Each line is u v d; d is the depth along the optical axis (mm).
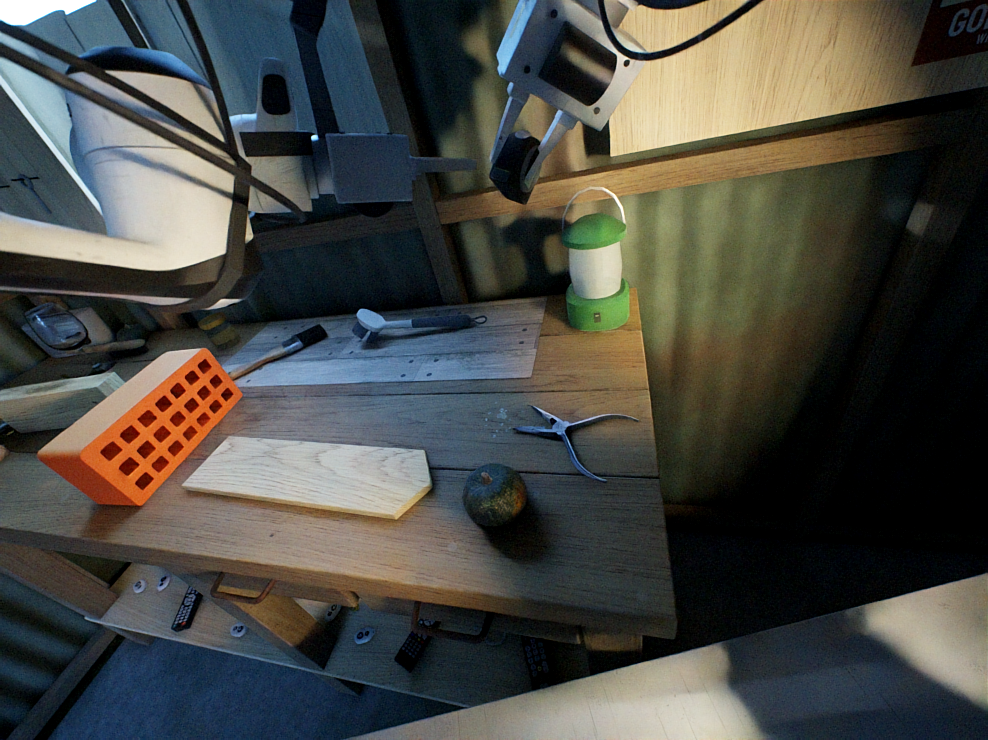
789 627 468
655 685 454
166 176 285
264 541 514
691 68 572
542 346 709
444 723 469
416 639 984
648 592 373
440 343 789
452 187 805
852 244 724
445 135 751
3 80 804
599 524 434
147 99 243
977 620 437
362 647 1017
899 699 404
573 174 722
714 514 1220
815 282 780
